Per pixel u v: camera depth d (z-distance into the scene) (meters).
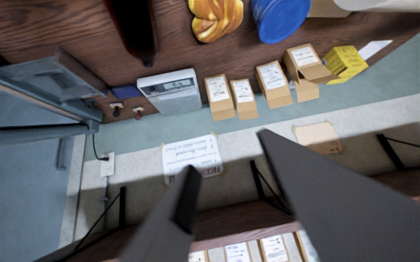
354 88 0.771
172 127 0.763
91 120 0.597
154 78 0.497
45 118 0.874
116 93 0.550
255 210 0.464
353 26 0.482
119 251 0.359
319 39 0.508
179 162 0.694
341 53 0.549
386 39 0.578
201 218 0.497
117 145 0.749
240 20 0.353
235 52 0.490
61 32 0.332
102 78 0.484
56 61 0.333
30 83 0.397
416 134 0.669
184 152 0.709
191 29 0.384
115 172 0.702
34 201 0.709
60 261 0.365
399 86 0.757
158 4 0.317
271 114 0.751
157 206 0.062
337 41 0.535
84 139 0.763
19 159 0.792
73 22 0.318
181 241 0.054
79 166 0.713
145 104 0.686
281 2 0.276
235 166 0.674
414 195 0.333
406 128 0.682
